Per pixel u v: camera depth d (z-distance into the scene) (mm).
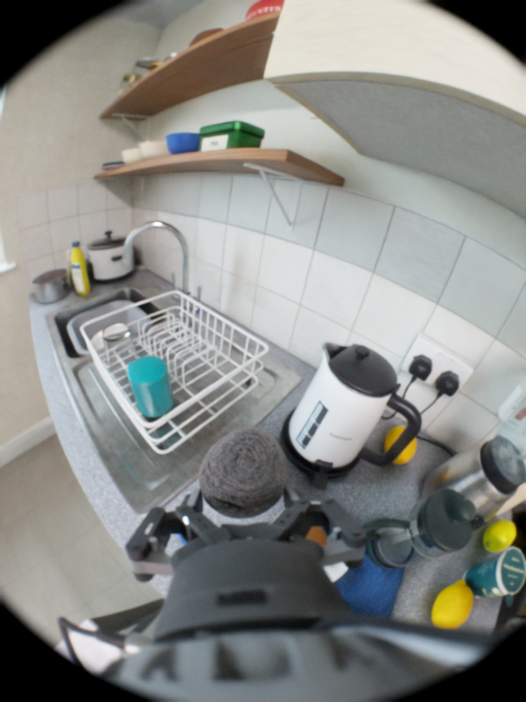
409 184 344
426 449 477
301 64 112
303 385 599
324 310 580
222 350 660
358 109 168
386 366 345
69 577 456
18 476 710
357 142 292
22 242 568
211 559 62
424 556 183
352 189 416
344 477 405
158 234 892
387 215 397
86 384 455
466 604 129
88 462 315
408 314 455
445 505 208
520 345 310
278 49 109
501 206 249
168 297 842
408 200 361
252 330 773
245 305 740
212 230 695
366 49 78
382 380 315
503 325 327
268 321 709
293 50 104
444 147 174
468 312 369
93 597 436
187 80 358
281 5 111
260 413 500
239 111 453
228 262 710
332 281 535
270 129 442
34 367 841
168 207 784
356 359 343
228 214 631
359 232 448
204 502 326
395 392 304
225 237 677
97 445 345
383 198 389
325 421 347
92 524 740
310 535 295
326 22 71
